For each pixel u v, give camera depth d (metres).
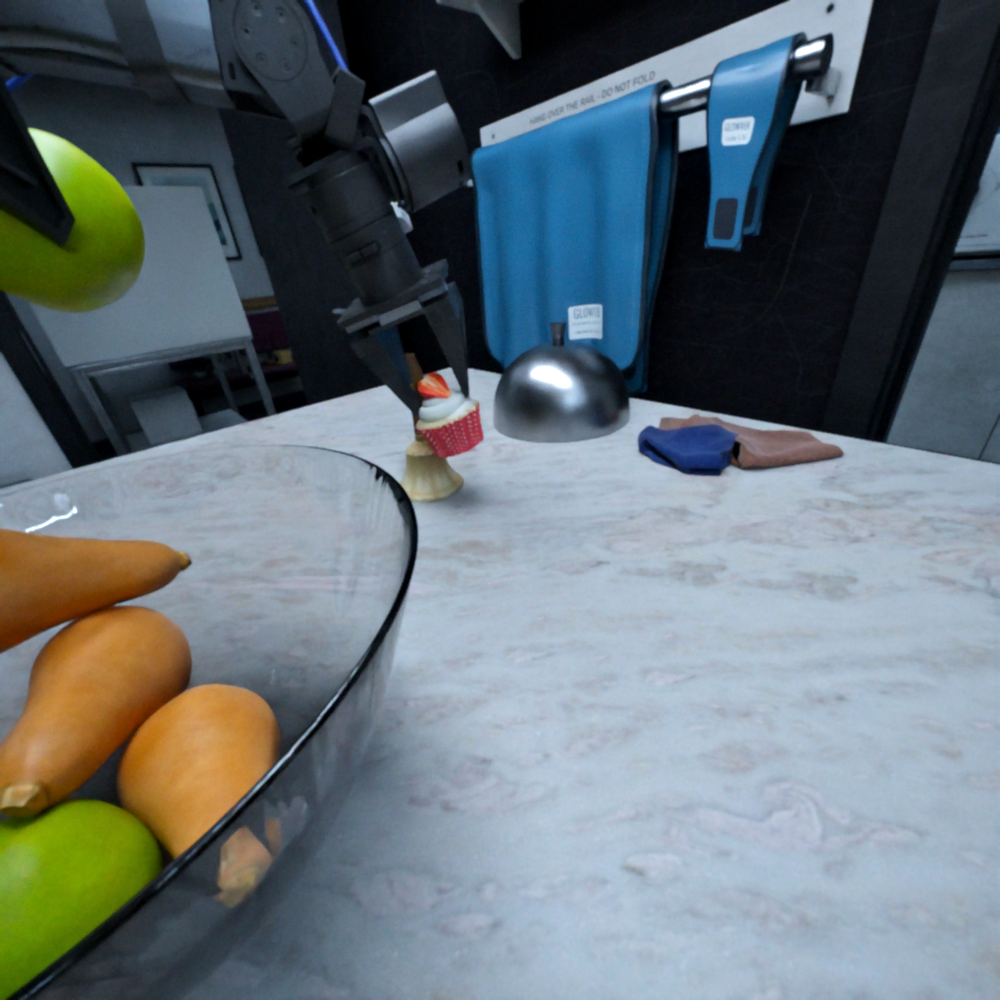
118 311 2.116
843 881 0.190
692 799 0.223
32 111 2.930
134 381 3.699
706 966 0.172
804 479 0.487
